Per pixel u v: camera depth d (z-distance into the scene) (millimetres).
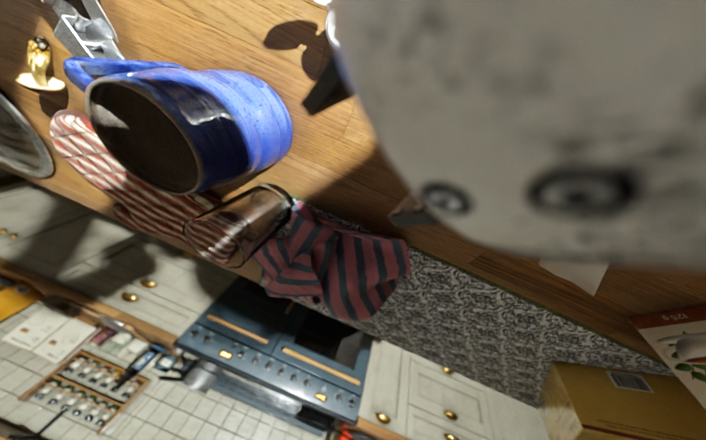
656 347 219
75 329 1361
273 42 179
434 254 272
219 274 1527
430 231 252
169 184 178
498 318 312
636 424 261
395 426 1219
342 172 236
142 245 1495
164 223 352
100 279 1270
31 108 309
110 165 299
